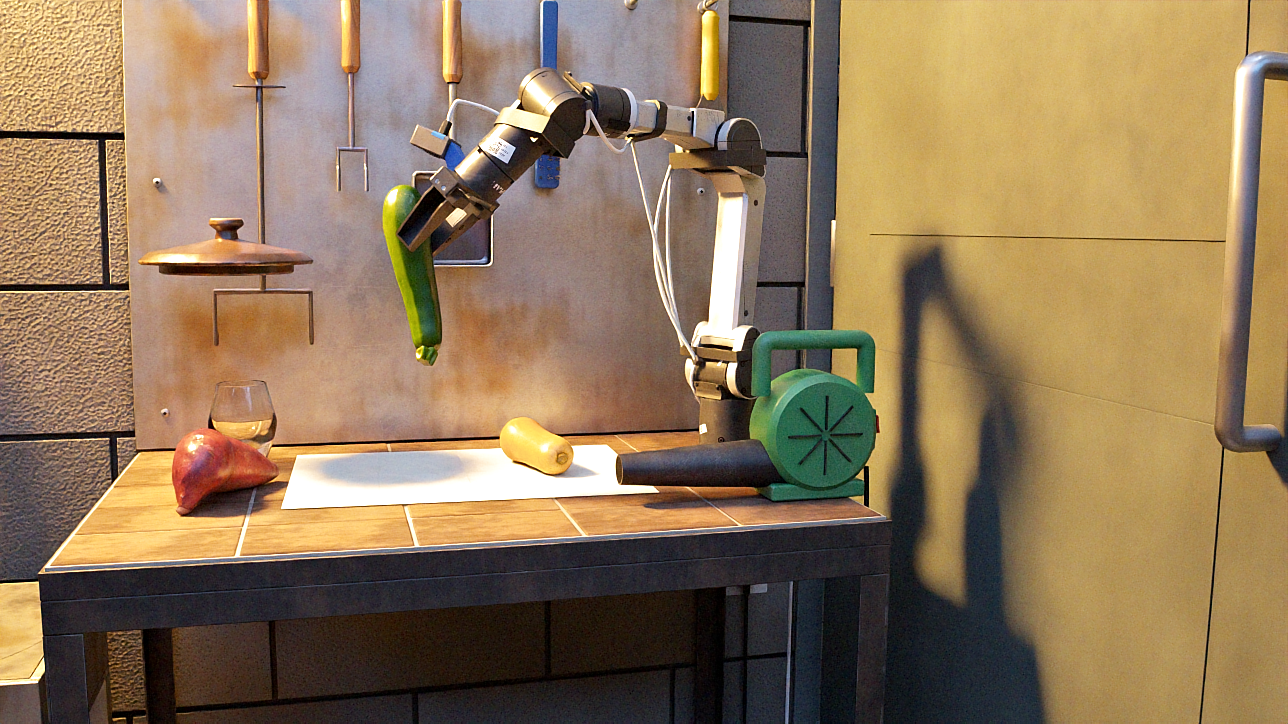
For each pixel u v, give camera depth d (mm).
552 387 1656
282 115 1510
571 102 1195
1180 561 1010
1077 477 1153
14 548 1485
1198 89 975
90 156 1460
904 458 1507
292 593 1046
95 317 1483
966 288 1355
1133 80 1057
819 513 1221
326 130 1528
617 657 1744
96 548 1046
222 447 1196
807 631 1818
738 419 1421
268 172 1514
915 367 1474
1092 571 1132
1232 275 876
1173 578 1019
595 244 1650
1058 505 1185
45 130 1440
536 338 1641
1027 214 1228
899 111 1499
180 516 1168
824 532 1191
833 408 1266
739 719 1815
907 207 1485
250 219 1514
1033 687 1231
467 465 1439
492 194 1230
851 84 1639
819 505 1256
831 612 1743
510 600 1105
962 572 1371
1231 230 875
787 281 1753
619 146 1643
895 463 1532
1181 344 1008
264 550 1050
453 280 1599
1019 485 1253
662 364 1699
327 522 1161
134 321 1487
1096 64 1108
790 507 1246
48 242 1457
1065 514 1173
